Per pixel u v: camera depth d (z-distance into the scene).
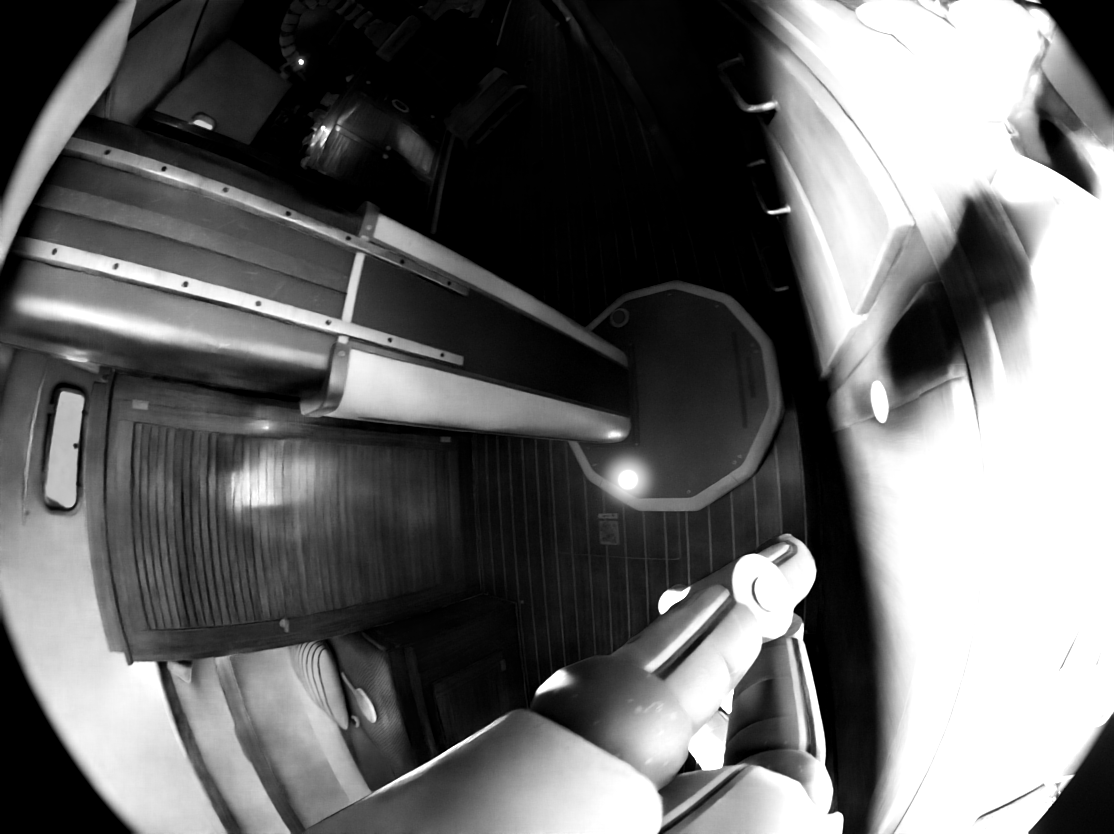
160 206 0.097
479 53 2.189
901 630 0.148
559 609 1.054
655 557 0.912
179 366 0.138
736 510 0.813
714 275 0.915
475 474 1.337
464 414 0.360
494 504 1.263
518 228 1.398
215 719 0.501
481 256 1.511
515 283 1.352
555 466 1.133
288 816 0.371
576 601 1.025
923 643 0.105
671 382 0.704
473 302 0.373
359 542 0.874
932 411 0.121
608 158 1.181
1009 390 0.060
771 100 0.212
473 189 1.674
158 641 0.286
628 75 0.412
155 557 0.359
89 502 0.225
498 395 0.396
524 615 1.128
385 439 1.016
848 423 0.318
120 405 0.332
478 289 0.380
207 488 0.524
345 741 0.830
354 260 0.252
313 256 0.218
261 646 0.535
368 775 0.714
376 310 0.268
